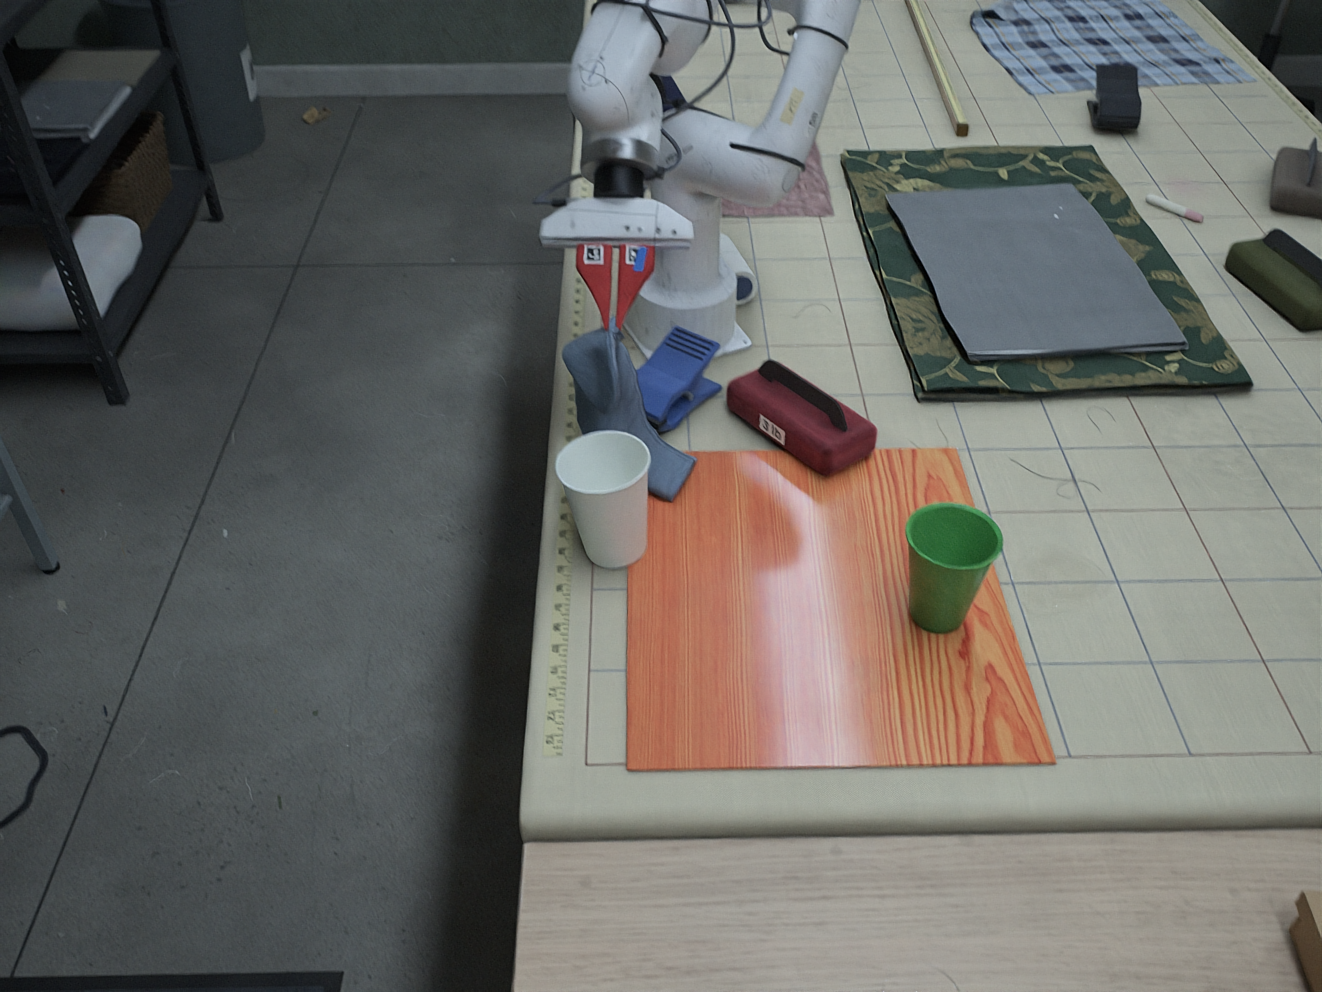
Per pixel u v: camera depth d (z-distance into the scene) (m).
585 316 1.505
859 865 0.950
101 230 2.909
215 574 2.402
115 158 3.299
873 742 1.010
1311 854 0.956
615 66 1.106
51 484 2.610
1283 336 1.467
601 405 1.170
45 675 2.208
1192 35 2.193
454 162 3.755
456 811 1.987
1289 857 0.954
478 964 1.789
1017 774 0.990
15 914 1.851
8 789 2.022
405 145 3.846
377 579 2.390
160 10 3.105
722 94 2.008
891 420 1.345
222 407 2.814
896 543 1.191
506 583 2.381
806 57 1.204
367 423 2.767
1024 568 1.169
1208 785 0.981
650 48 1.112
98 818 1.979
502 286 3.209
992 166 1.773
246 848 1.937
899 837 0.969
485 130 3.927
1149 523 1.217
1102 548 1.190
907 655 1.082
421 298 3.166
